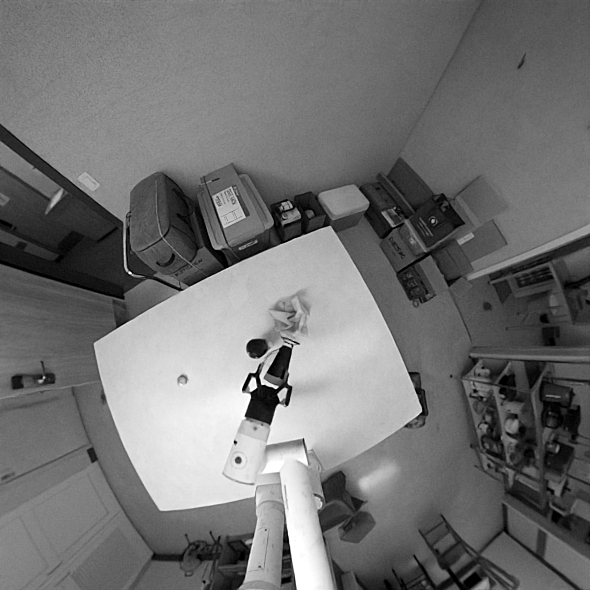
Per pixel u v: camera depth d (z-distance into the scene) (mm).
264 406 378
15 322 432
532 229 617
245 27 286
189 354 728
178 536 980
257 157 996
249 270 818
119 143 486
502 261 924
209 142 751
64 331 775
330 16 286
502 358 1092
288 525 223
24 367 422
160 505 520
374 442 644
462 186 993
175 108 497
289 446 372
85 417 1273
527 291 1463
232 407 681
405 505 1130
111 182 618
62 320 782
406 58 482
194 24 220
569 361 480
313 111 789
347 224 1737
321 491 434
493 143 596
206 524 1070
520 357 910
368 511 1139
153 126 517
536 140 352
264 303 785
